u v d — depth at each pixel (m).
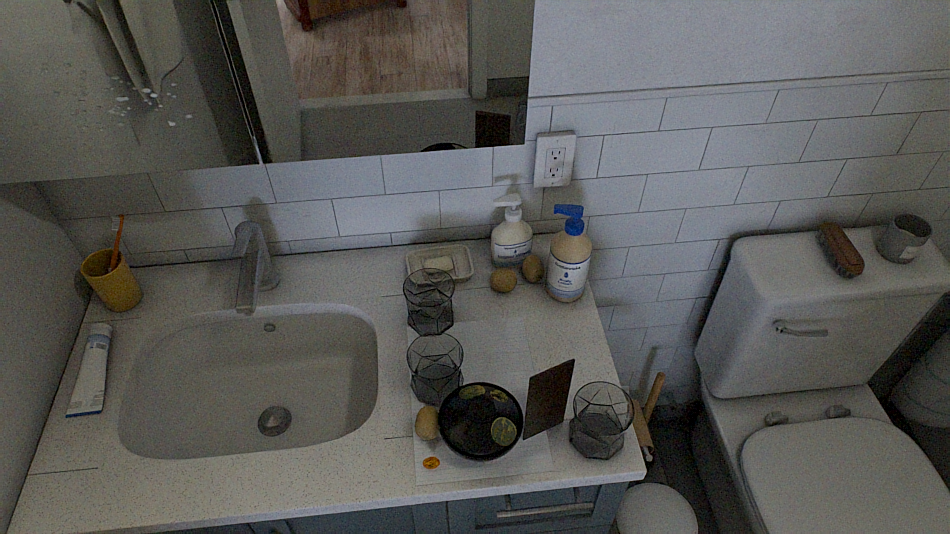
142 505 0.965
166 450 1.178
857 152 1.271
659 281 1.500
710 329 1.540
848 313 1.347
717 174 1.274
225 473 0.997
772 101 1.158
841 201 1.368
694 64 1.095
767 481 1.398
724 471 1.625
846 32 1.081
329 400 1.266
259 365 1.308
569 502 1.122
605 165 1.226
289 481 0.988
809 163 1.278
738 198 1.329
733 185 1.300
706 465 1.806
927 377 1.599
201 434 1.217
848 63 1.126
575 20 1.014
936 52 1.129
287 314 1.240
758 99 1.152
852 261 1.279
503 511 1.008
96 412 1.067
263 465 1.006
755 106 1.163
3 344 1.002
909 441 1.458
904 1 1.050
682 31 1.047
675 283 1.512
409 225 1.286
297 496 0.972
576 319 1.190
